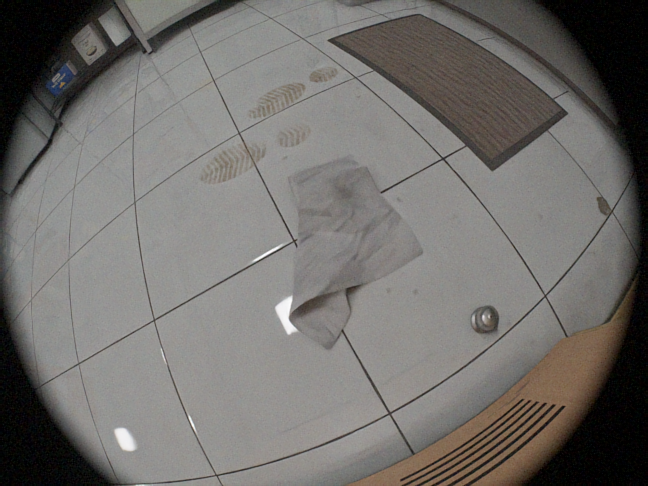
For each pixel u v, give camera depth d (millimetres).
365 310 398
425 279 399
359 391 352
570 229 369
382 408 336
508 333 337
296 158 532
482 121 488
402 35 662
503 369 317
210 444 345
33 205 783
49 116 976
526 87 512
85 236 588
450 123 502
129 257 522
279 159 539
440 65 579
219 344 415
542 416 144
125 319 464
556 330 315
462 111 506
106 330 462
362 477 293
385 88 575
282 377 379
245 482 310
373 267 420
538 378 217
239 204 514
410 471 207
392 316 387
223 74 732
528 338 325
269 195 509
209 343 418
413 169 476
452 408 314
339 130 543
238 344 410
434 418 313
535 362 306
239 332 418
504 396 245
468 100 517
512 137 460
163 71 871
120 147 708
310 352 388
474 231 411
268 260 458
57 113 1063
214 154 584
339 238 445
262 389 375
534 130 461
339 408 347
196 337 426
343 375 366
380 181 478
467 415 303
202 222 515
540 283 352
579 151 422
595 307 303
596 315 297
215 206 524
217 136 608
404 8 761
